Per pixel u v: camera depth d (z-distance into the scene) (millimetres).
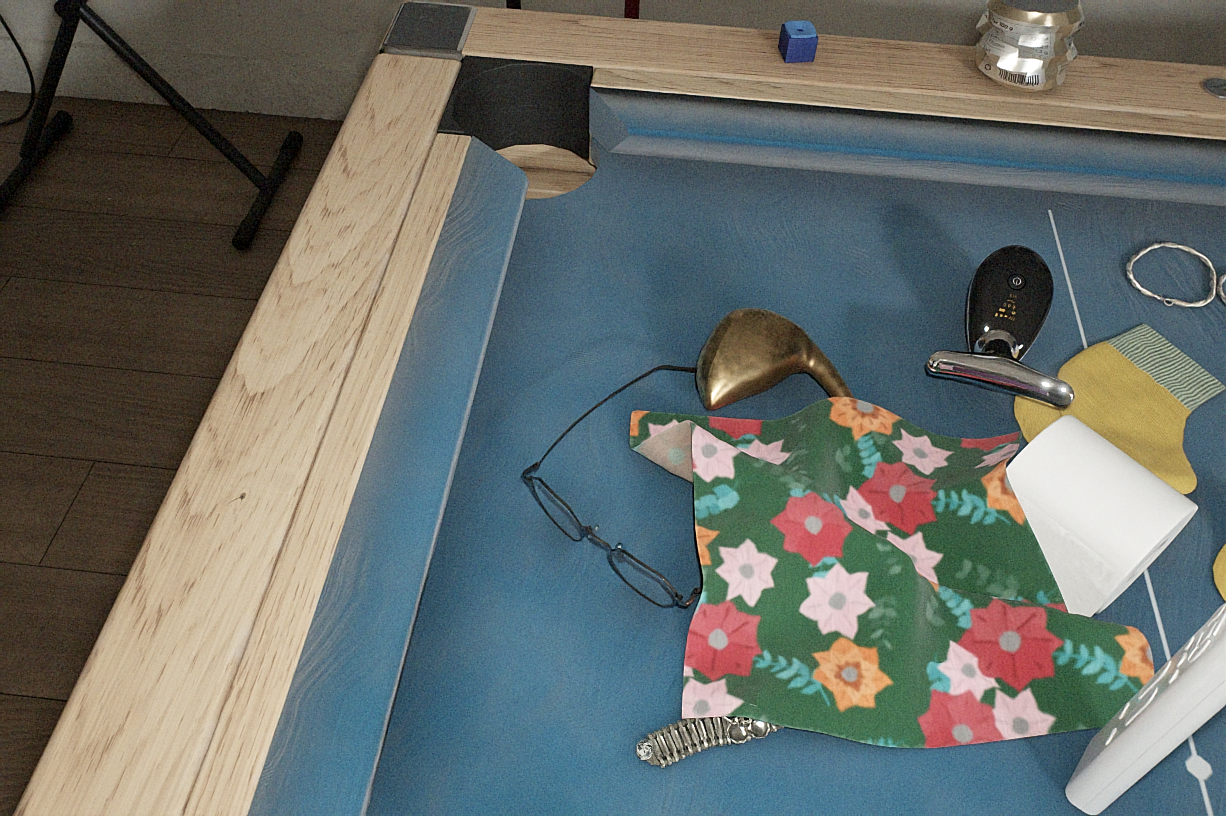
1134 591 532
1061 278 687
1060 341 648
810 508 521
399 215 647
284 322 582
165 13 1974
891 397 614
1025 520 504
